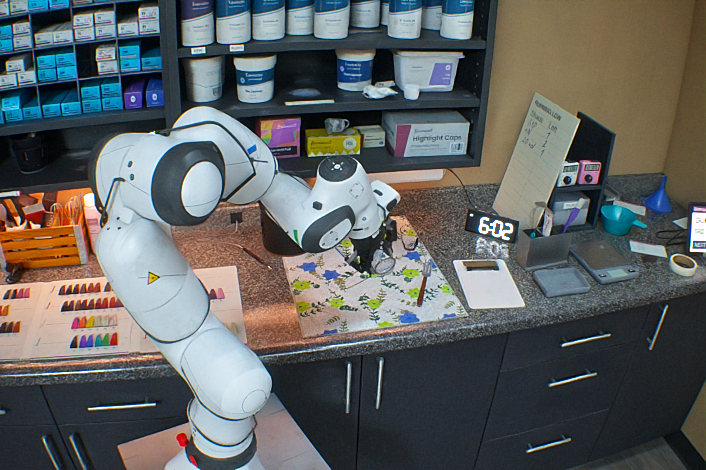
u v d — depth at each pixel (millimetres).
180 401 1380
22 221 1568
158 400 1363
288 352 1349
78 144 1594
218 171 733
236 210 1808
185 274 792
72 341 1300
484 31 1446
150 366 1276
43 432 1331
